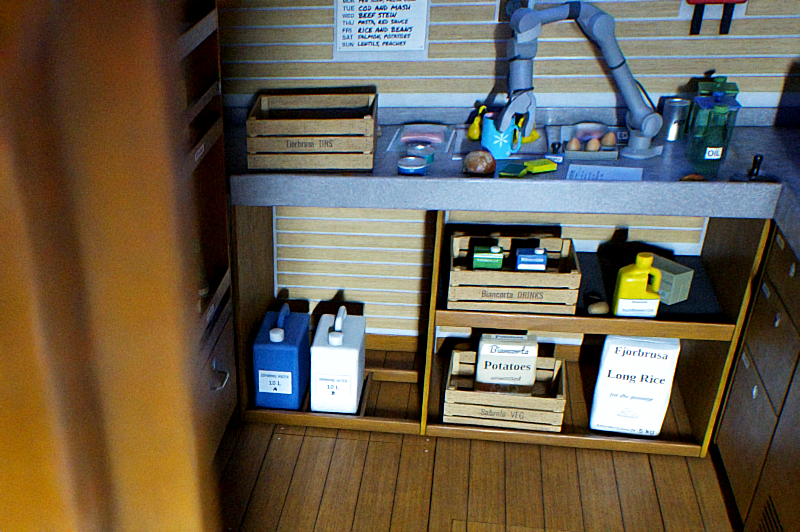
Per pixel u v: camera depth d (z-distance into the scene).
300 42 3.394
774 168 2.852
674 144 3.088
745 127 3.183
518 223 3.567
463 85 3.340
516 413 3.360
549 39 3.198
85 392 0.458
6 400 0.441
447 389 3.387
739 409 2.909
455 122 3.406
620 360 3.231
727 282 3.091
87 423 0.465
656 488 3.117
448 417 3.444
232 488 3.263
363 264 3.802
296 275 3.898
